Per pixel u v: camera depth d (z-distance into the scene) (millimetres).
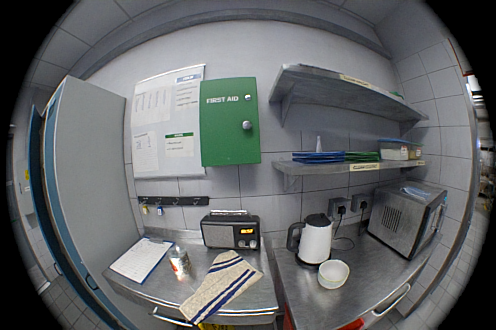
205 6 492
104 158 452
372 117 634
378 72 591
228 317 273
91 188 360
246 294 334
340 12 504
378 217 566
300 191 669
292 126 629
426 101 366
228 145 499
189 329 620
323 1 457
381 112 553
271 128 627
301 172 367
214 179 646
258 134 498
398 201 433
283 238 682
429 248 240
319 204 683
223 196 657
